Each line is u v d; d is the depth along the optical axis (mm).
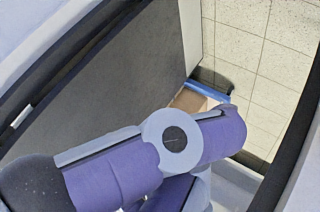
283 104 1556
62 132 874
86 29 845
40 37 743
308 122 510
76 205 52
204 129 74
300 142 489
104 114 1044
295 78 1325
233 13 1262
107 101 1023
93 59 853
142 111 1308
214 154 76
